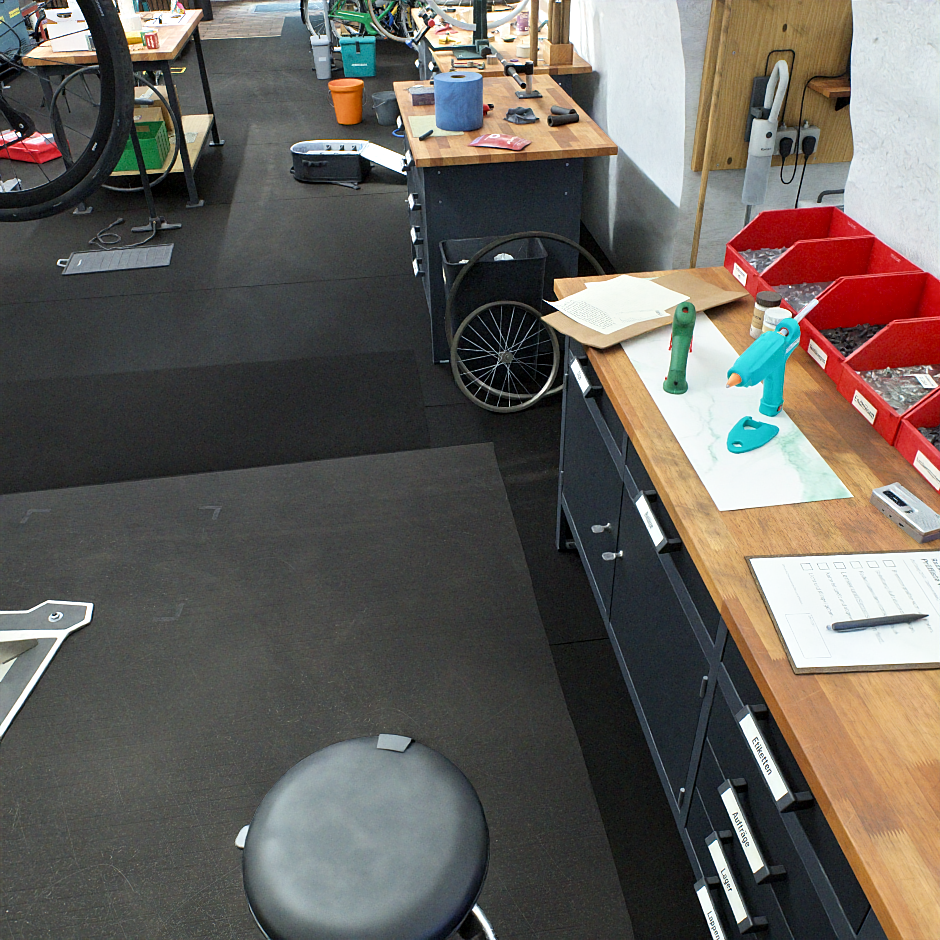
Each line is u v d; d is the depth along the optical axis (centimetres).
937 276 181.2
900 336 162.3
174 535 267.1
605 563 202.5
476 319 317.9
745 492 142.0
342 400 330.0
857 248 196.0
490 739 204.2
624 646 192.6
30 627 234.8
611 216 423.4
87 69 456.0
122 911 172.9
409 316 388.4
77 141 631.3
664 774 171.2
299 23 1026.0
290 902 109.3
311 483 287.4
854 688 109.3
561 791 192.7
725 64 302.2
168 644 230.6
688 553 144.6
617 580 193.0
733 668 129.8
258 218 494.2
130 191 494.8
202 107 706.9
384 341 369.3
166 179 555.3
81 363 358.6
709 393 167.4
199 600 243.8
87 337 377.6
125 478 292.0
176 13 561.1
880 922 88.5
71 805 192.3
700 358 178.7
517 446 303.4
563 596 242.8
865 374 164.4
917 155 177.4
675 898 173.3
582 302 199.6
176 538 265.9
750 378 143.7
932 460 141.6
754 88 306.5
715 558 129.4
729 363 176.7
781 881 120.1
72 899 175.1
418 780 123.1
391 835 116.6
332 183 542.5
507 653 225.7
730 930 142.6
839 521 135.8
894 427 150.5
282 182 546.0
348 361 354.7
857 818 94.9
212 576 251.7
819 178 335.2
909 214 186.0
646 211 369.2
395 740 129.0
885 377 163.4
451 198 313.6
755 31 297.2
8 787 196.3
